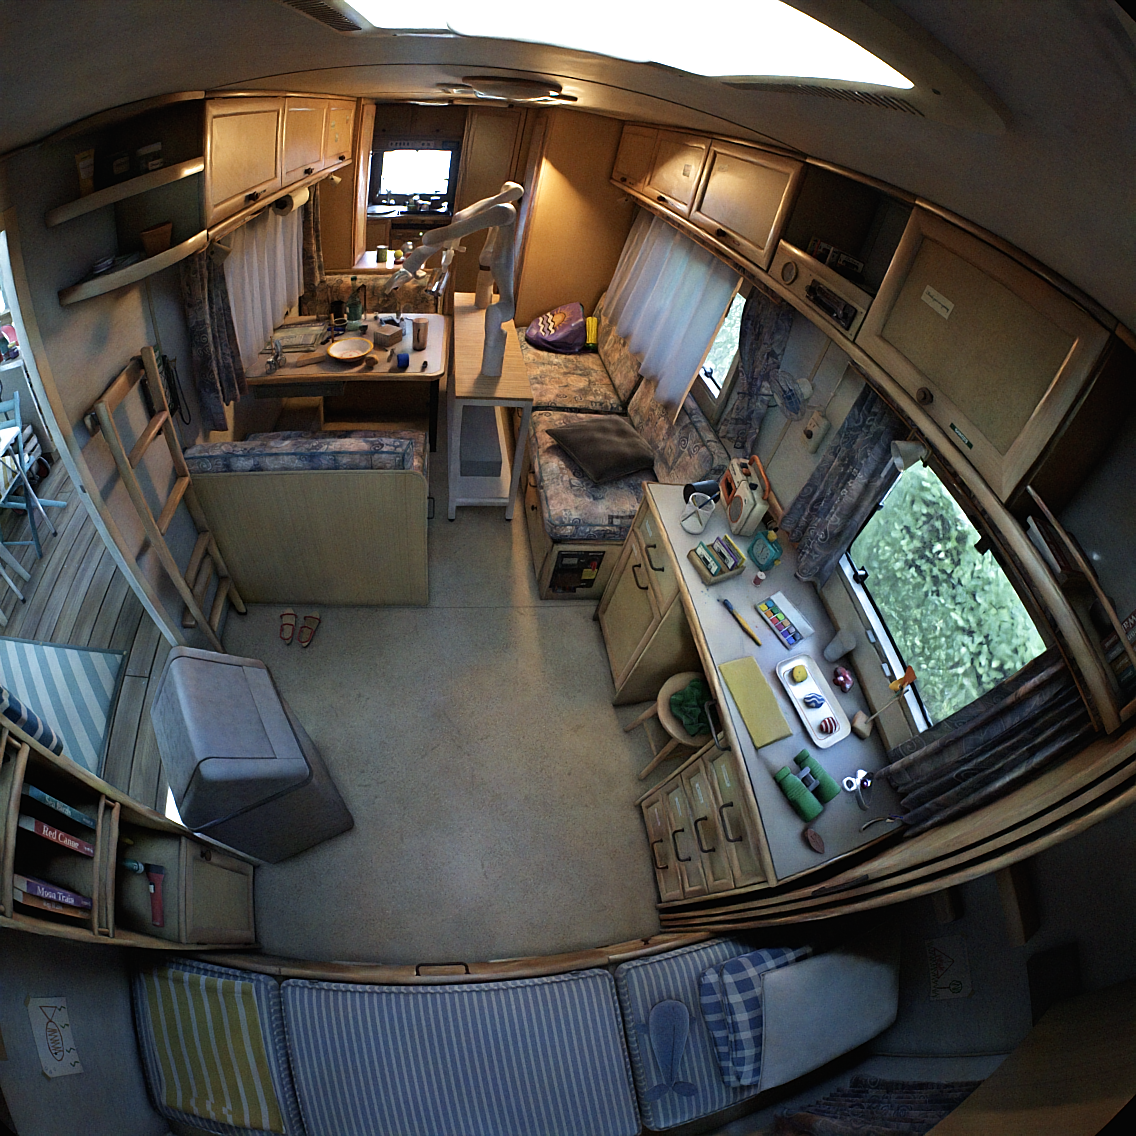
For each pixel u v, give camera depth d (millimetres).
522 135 2639
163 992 605
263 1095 509
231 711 929
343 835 1443
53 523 1903
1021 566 657
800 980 716
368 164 2297
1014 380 544
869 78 187
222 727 873
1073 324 394
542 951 1306
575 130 2133
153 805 1280
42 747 437
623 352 2587
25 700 1278
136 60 185
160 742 904
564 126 2107
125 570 1109
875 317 842
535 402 2497
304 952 1128
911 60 113
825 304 1012
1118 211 99
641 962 991
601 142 2205
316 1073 612
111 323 852
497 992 886
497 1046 775
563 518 1971
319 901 1266
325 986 801
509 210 1573
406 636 2016
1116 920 282
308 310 2620
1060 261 327
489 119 2685
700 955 999
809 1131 443
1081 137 71
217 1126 376
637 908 1450
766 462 1747
